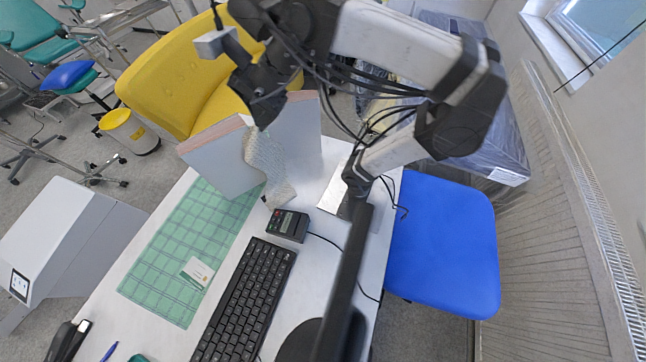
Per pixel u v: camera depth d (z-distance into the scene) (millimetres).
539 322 567
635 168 508
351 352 139
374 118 1236
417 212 626
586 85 725
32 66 1464
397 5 2090
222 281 445
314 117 514
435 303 497
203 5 2295
